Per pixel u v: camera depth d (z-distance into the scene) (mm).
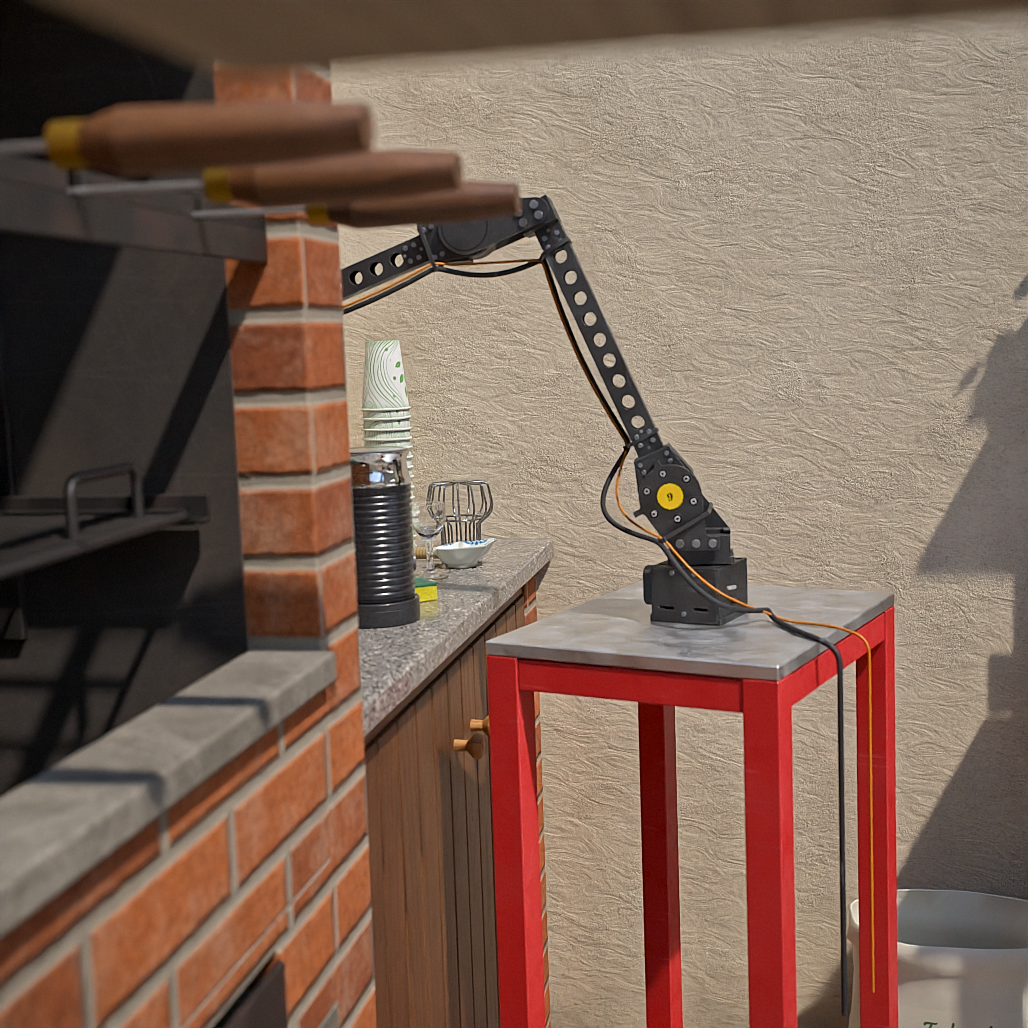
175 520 1081
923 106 2189
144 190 811
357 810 1233
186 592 1157
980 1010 2031
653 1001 2039
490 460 2382
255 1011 983
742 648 1547
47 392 1158
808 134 2225
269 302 1118
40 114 1131
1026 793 2285
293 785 1077
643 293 2302
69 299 1145
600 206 2298
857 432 2265
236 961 966
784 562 2312
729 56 2233
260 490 1139
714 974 2417
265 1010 1002
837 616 1701
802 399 2275
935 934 2240
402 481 1684
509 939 1662
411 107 2336
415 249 1708
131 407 1146
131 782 812
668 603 1695
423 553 2174
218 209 1019
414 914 1605
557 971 2469
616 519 2354
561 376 2343
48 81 1126
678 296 2292
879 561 2283
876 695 1826
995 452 2230
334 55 289
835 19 273
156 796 821
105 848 761
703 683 1505
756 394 2287
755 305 2271
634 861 2420
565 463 2359
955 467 2244
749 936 1512
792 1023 1525
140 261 1130
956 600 2268
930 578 2272
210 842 925
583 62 2276
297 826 1085
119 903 802
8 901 668
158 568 1159
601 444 2344
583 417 2344
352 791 1219
